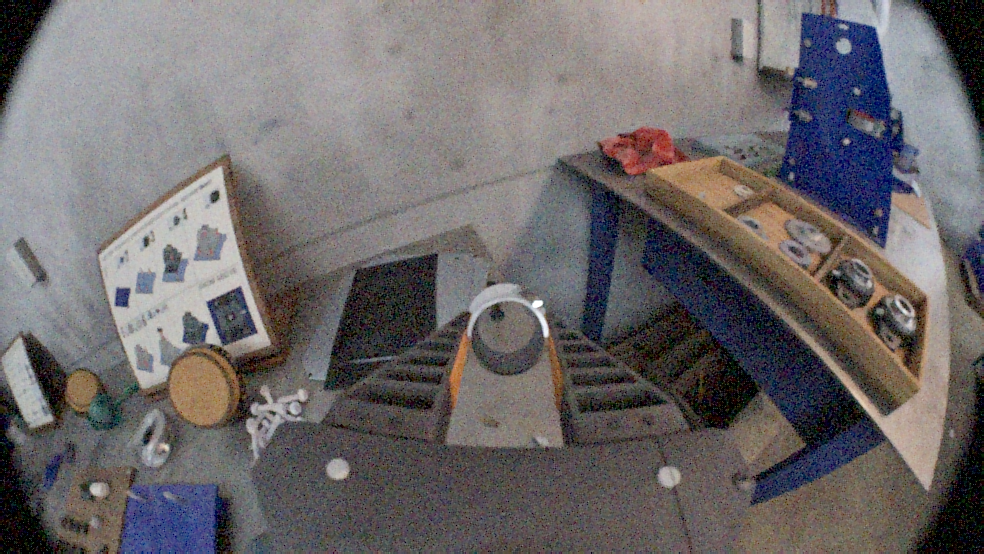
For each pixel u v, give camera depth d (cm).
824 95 25.3
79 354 33.1
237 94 31.8
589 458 6.1
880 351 10.9
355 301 46.9
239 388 30.6
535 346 16.1
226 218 35.2
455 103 46.9
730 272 27.4
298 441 6.3
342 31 33.2
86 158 19.6
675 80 55.3
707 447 5.7
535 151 57.1
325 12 30.2
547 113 53.0
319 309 48.3
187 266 34.0
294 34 30.4
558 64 47.4
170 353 34.0
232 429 30.2
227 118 33.1
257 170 40.5
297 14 28.5
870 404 10.5
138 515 13.8
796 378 26.1
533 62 46.0
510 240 67.8
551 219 68.2
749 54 50.1
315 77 36.1
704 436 6.1
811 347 17.5
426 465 6.1
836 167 28.8
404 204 54.9
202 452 26.5
